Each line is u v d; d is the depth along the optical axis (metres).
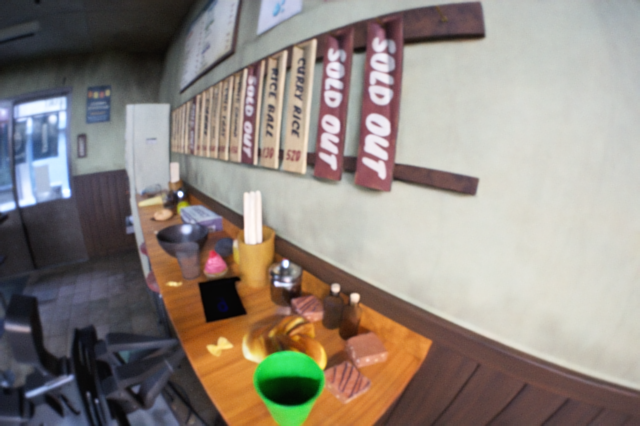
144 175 1.566
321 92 0.431
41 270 1.465
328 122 0.430
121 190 2.150
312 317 0.465
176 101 1.450
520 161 0.235
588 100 0.140
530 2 0.149
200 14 0.973
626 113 0.097
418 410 0.390
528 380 0.212
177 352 0.184
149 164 1.575
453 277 0.329
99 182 1.934
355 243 0.468
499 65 0.223
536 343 0.224
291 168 0.526
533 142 0.216
